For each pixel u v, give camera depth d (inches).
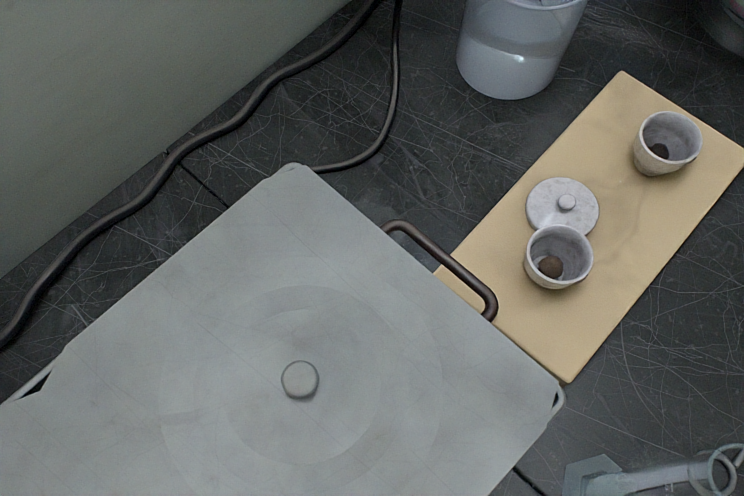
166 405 14.41
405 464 14.02
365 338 14.86
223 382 14.46
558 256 20.06
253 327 14.88
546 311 19.71
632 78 22.48
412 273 15.52
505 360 14.84
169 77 21.16
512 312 19.69
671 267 21.87
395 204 22.59
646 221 20.71
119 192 22.67
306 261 15.54
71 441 14.21
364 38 24.87
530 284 19.99
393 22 23.95
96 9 17.33
